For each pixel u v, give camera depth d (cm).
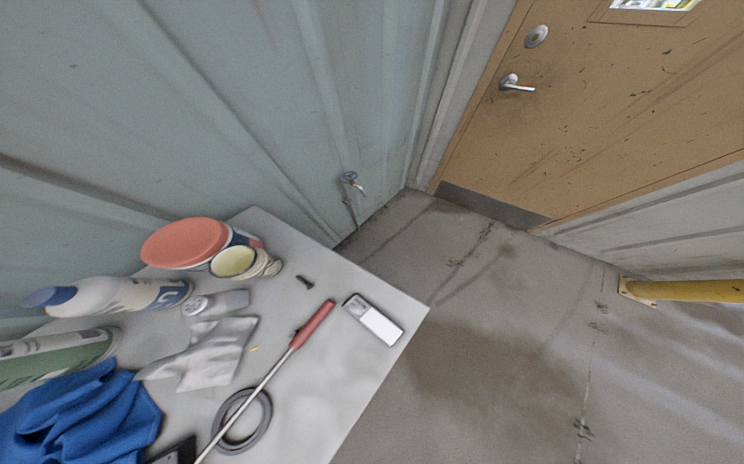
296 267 40.0
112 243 34.5
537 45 58.3
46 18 18.7
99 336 30.1
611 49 52.1
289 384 28.4
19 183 22.5
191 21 25.3
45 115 21.9
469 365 89.9
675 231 84.7
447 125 97.9
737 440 75.3
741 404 81.7
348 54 45.4
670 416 79.4
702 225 77.4
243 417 26.3
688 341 96.0
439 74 79.8
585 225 105.1
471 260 123.7
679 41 46.1
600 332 98.4
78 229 30.0
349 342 31.7
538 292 111.0
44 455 22.0
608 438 75.6
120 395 27.4
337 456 72.7
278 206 61.4
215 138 36.0
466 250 128.3
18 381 23.1
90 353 28.4
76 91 22.4
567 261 123.3
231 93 33.4
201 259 29.6
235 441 24.9
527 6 53.1
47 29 19.1
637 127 62.3
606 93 59.5
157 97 27.3
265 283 37.9
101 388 27.9
